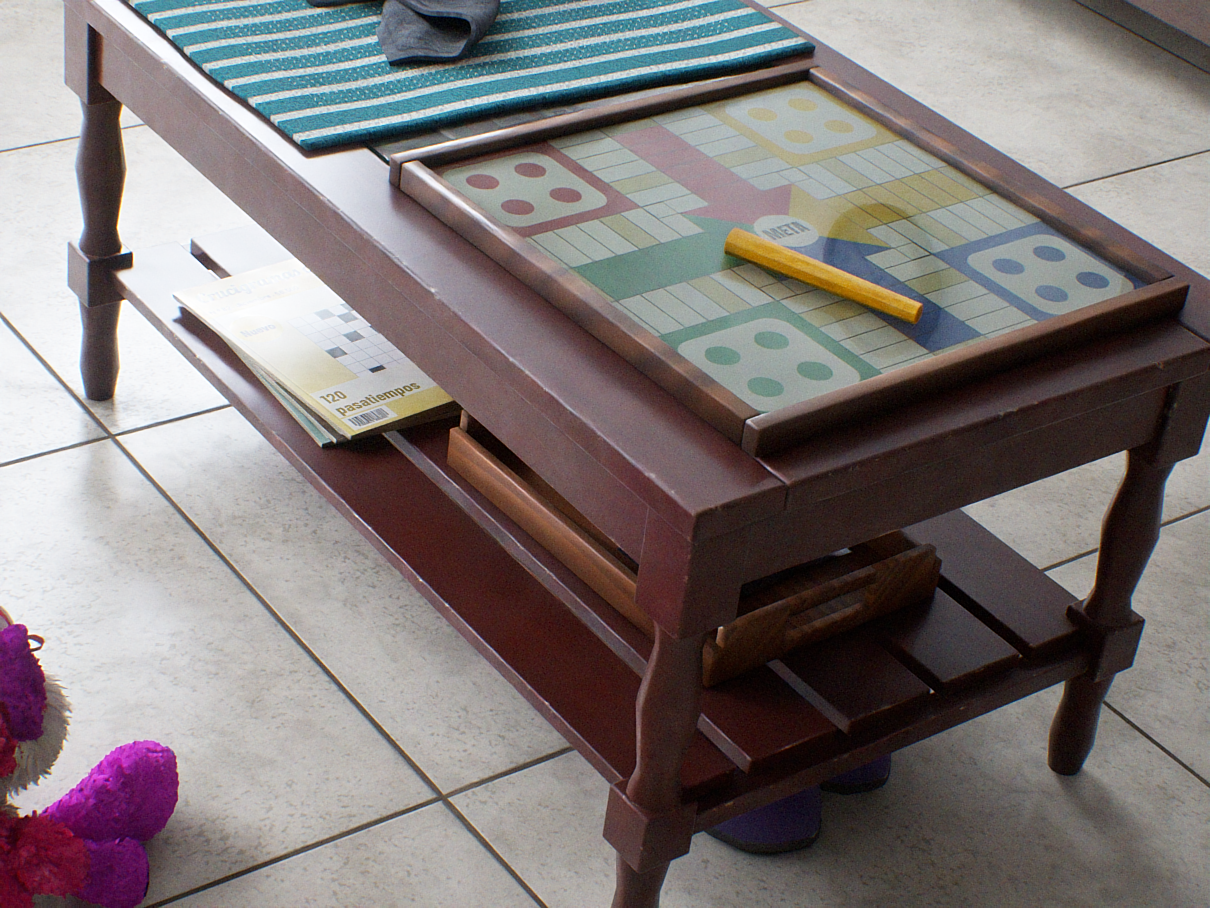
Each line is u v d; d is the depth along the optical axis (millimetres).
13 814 1748
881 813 1966
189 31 1993
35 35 2998
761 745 1784
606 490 1634
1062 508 2374
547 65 2023
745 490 1533
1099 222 1907
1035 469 1758
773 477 1549
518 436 1709
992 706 1901
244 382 2113
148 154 2770
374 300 1828
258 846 1851
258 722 1971
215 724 1963
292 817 1882
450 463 2038
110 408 2327
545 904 1835
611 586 1897
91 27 2108
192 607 2086
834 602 1929
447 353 1760
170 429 2309
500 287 1712
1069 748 2012
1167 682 2158
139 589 2099
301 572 2146
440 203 1777
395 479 2016
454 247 1752
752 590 1914
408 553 1931
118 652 2024
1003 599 1973
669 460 1552
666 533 1577
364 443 2055
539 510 1949
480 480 2008
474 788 1935
